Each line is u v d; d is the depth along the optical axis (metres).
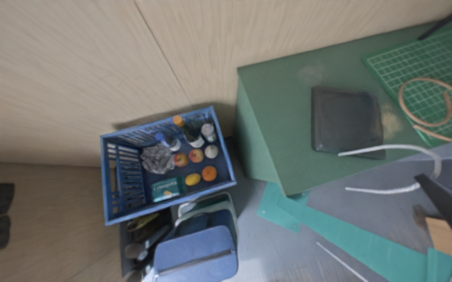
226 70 0.420
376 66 0.418
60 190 0.701
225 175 0.679
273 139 0.356
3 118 0.354
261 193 1.120
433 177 0.159
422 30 0.464
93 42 0.254
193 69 0.380
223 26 0.294
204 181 0.671
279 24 0.326
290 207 0.874
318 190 1.131
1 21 0.198
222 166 0.691
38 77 0.284
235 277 0.969
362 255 0.391
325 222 0.563
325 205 1.101
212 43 0.323
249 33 0.326
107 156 0.484
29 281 0.527
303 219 0.704
